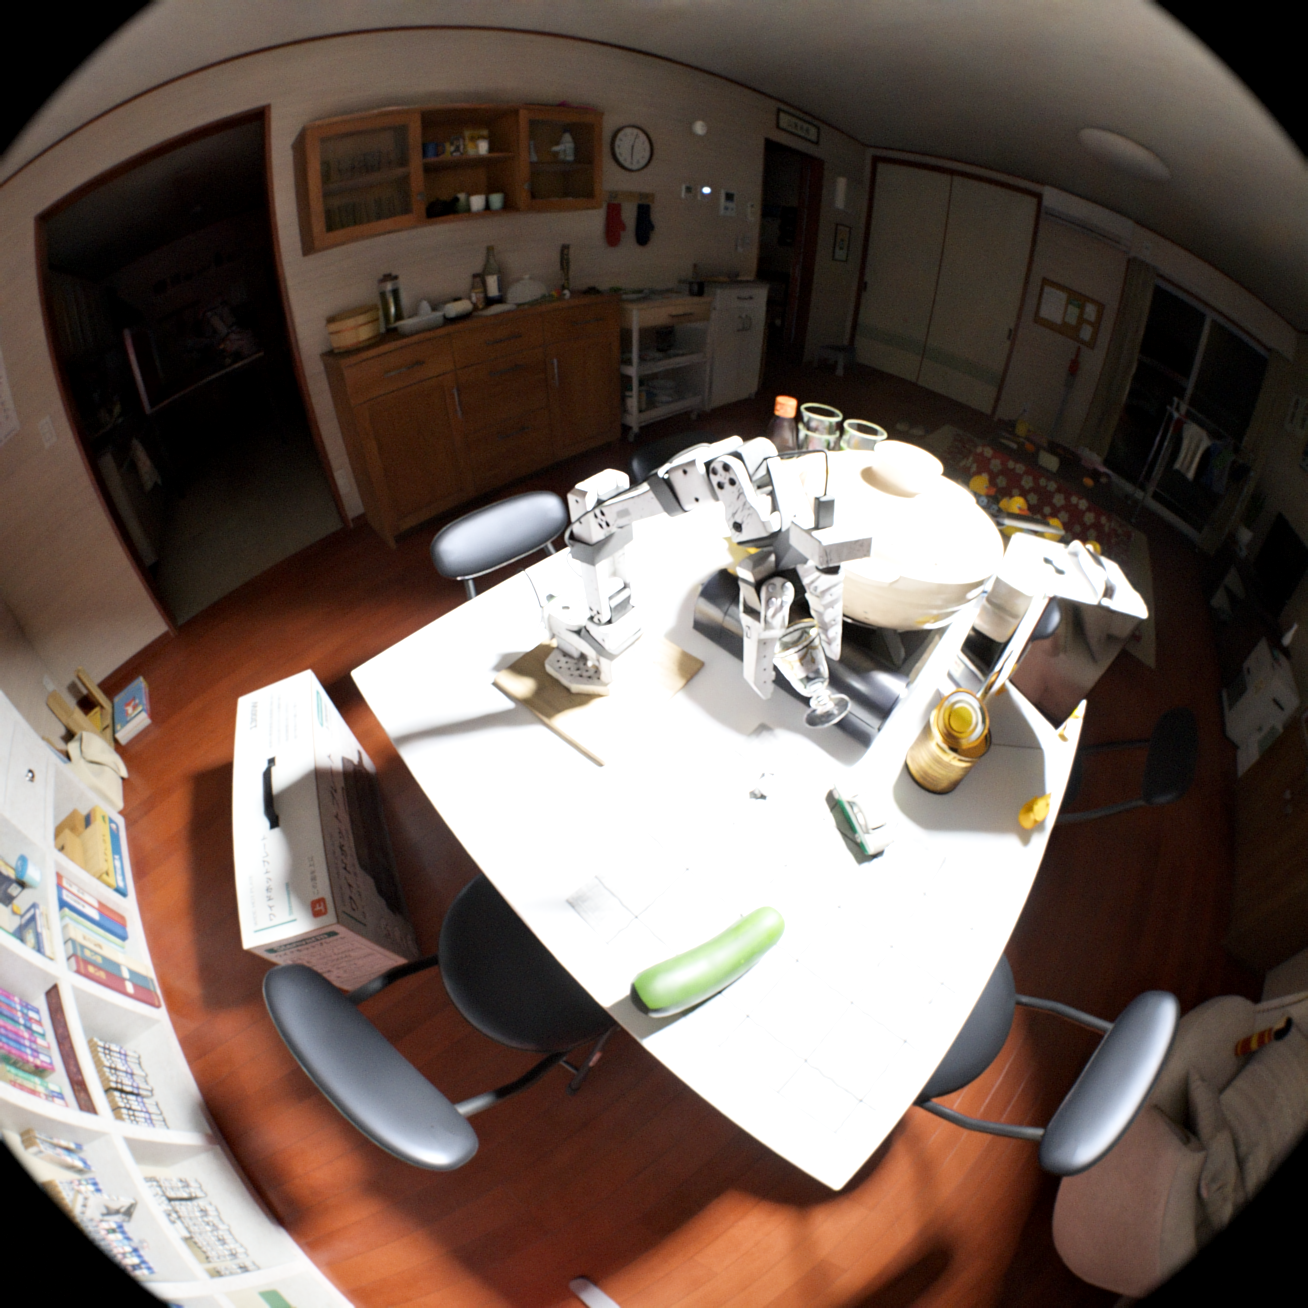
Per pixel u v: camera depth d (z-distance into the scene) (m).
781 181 4.071
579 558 0.459
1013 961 0.896
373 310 1.477
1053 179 1.817
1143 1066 0.238
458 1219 0.505
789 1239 0.493
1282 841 0.611
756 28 1.038
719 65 1.576
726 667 0.639
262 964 0.847
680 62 1.558
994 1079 0.691
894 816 0.492
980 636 0.513
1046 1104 0.597
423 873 1.091
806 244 3.364
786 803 0.506
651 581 0.755
